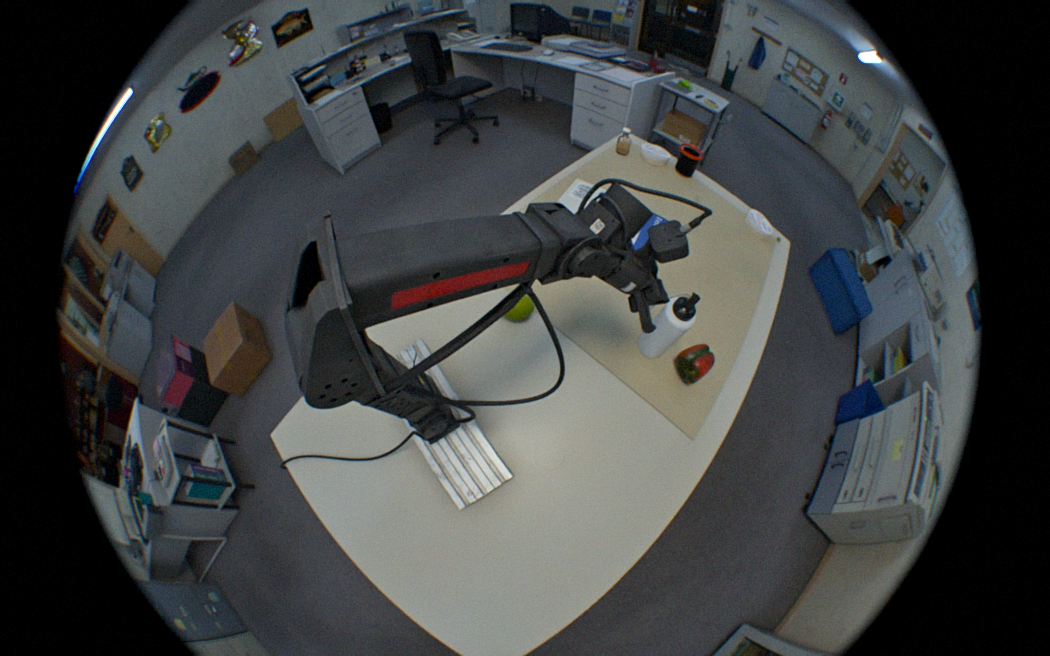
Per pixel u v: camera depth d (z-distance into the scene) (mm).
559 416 582
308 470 529
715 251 744
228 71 1363
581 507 503
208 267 1871
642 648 725
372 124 2010
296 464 532
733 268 718
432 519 498
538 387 609
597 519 490
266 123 2588
